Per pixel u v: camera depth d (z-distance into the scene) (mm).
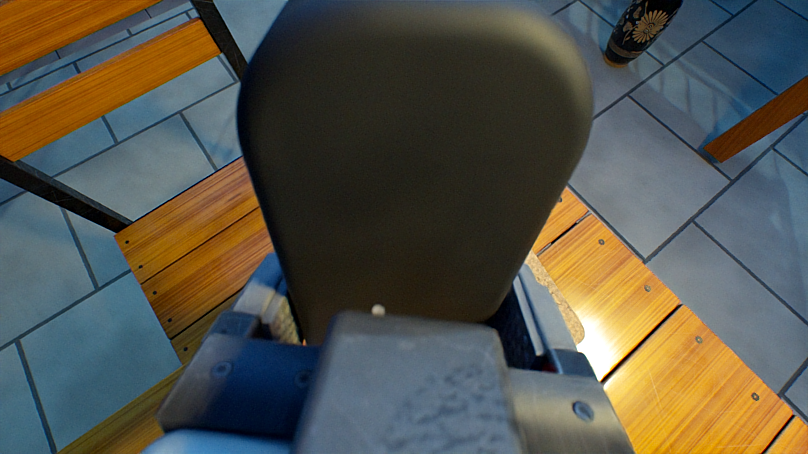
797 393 982
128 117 1302
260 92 53
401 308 105
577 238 386
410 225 77
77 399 962
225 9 1509
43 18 409
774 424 322
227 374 71
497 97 55
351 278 91
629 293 364
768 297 1079
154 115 1306
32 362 995
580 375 86
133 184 1201
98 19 441
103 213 626
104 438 313
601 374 336
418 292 99
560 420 70
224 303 620
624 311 358
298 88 52
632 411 324
